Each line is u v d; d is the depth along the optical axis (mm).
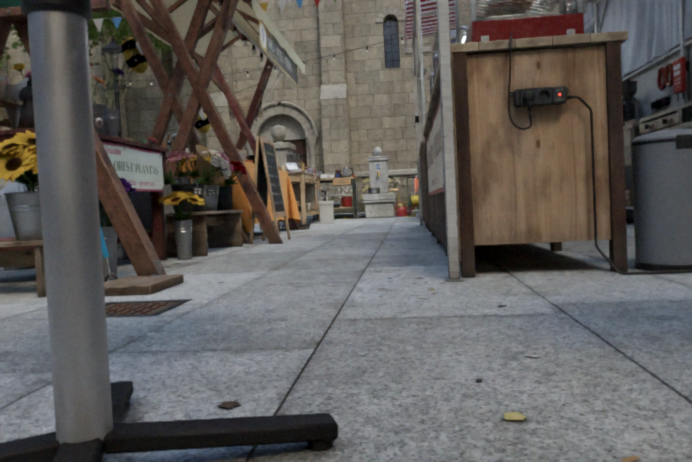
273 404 911
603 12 6729
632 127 4979
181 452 745
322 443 729
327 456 714
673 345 1141
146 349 1324
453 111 2239
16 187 3700
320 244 4645
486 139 2251
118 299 2142
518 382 962
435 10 6279
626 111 5682
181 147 5040
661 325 1313
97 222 668
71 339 644
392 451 720
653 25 5499
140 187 3481
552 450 700
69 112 639
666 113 4364
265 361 1169
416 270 2584
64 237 639
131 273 3075
